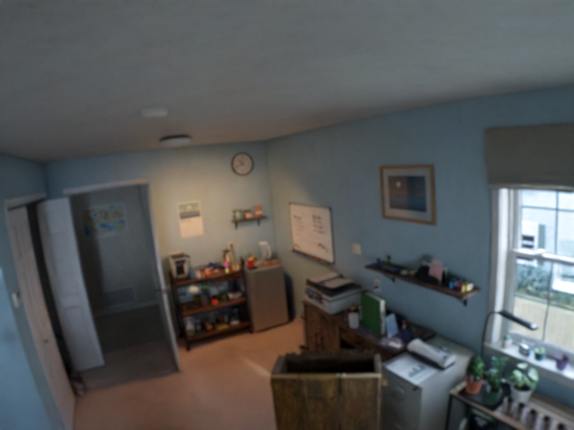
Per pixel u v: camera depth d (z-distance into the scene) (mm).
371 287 3223
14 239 2205
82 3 490
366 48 993
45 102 1071
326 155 3565
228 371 3550
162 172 4174
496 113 1878
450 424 2170
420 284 2382
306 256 4120
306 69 1211
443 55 1068
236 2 617
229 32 778
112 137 2416
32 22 502
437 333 2549
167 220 4253
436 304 2534
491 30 792
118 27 631
